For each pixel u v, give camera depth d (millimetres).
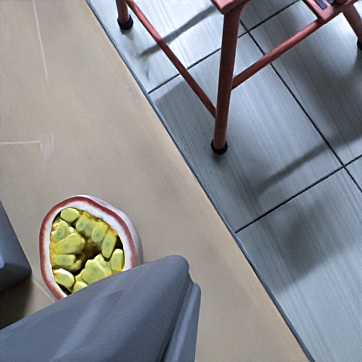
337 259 1140
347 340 1104
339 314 1117
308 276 1142
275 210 1182
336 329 1112
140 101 352
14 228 347
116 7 1351
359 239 1142
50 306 77
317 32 1254
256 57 1264
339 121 1202
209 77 1272
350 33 1240
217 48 1284
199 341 314
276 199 1187
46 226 312
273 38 1268
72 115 357
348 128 1196
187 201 333
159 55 1305
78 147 352
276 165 1203
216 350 312
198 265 324
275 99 1235
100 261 305
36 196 349
